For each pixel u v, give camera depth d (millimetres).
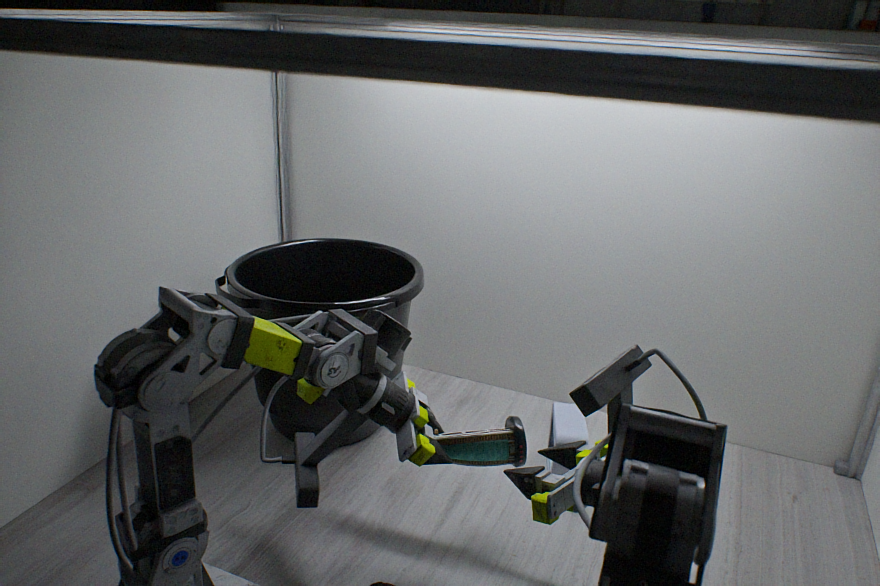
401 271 1205
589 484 787
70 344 992
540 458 1144
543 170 1180
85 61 929
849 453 1132
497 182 1219
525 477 811
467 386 1355
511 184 1210
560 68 305
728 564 933
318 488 847
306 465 885
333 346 782
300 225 1418
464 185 1246
